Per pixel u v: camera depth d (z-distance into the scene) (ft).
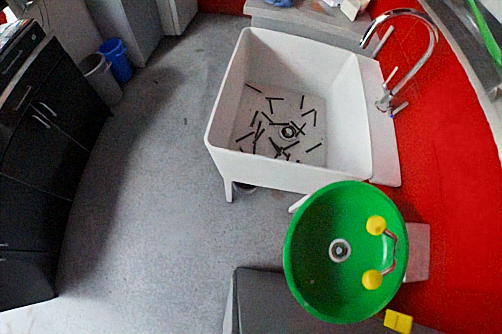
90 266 3.371
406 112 1.840
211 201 4.287
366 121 2.024
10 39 1.524
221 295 3.546
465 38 0.659
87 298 3.059
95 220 3.794
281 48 2.648
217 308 3.428
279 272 3.830
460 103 1.120
